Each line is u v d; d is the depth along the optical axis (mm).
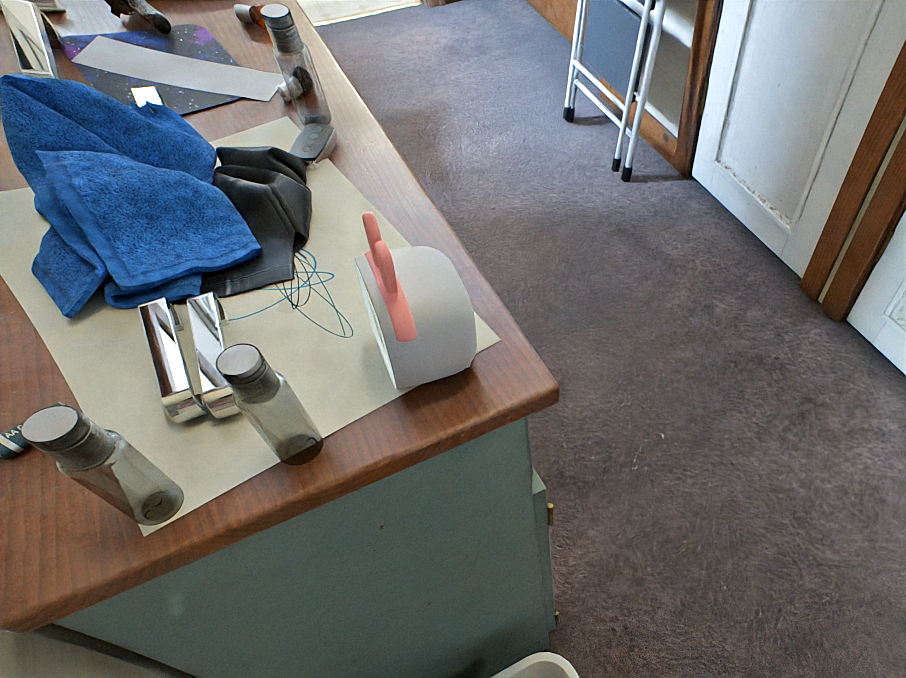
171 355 471
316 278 554
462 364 475
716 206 1908
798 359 1585
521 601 902
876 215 1403
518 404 486
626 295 1704
